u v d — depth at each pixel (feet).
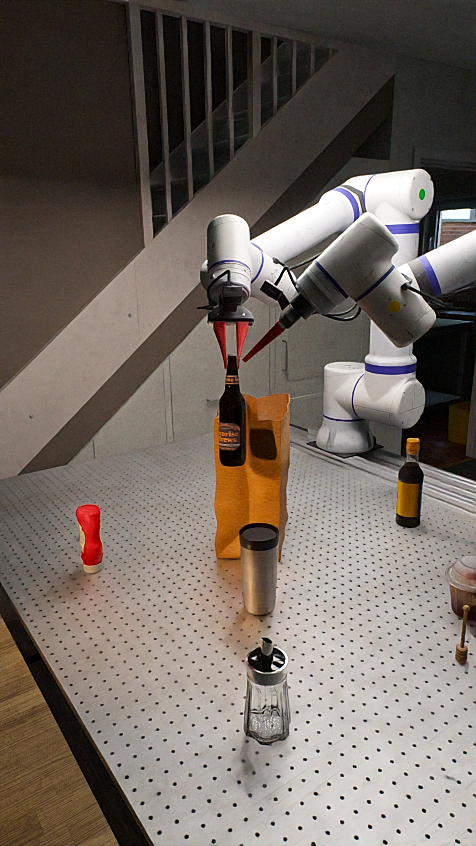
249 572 3.887
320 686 3.357
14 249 7.800
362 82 10.259
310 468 6.621
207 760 2.894
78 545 4.984
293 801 2.680
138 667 3.531
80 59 7.748
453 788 2.737
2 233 7.677
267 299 4.818
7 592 4.326
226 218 4.477
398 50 10.394
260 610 3.961
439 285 4.166
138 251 8.752
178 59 11.451
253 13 8.623
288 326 3.879
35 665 7.888
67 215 8.081
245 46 12.173
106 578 4.480
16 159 7.580
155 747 2.973
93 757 6.465
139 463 6.850
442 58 10.913
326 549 4.850
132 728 3.091
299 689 3.337
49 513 5.596
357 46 10.031
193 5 8.312
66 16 7.550
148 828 2.571
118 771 2.845
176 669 3.508
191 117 11.854
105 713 3.193
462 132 11.945
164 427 9.569
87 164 8.081
